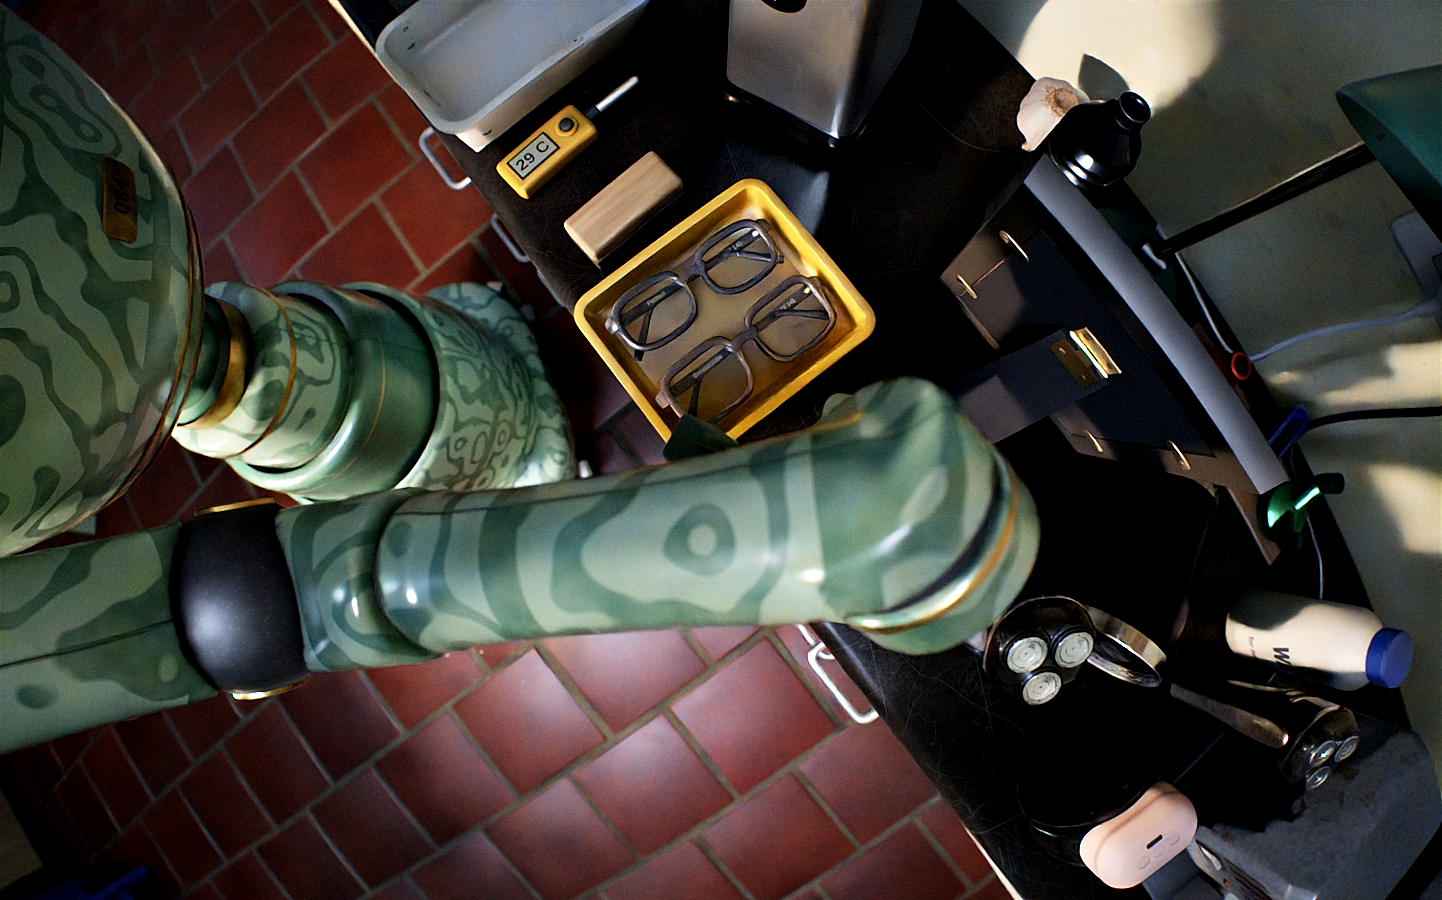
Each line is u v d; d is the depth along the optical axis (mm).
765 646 1211
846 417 205
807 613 187
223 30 1362
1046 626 261
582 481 220
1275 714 286
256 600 218
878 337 427
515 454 920
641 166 411
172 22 1381
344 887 1224
